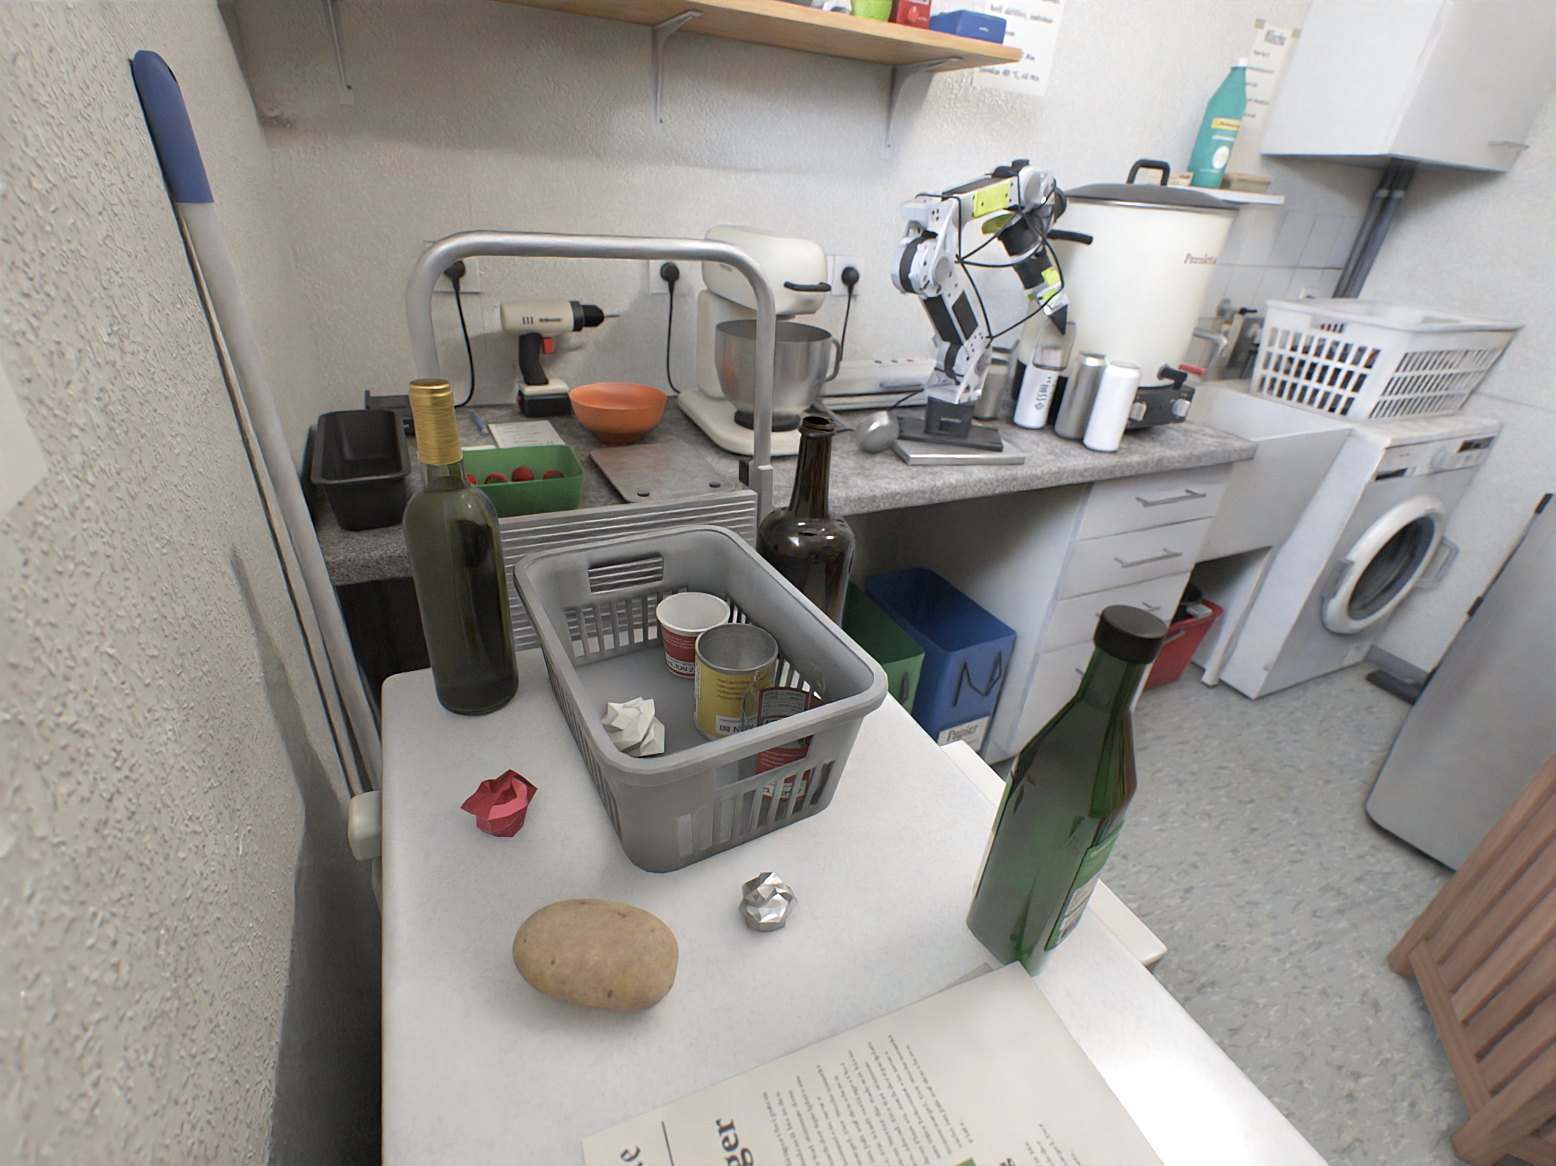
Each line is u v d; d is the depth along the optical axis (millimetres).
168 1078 335
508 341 1360
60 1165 252
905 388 1563
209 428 566
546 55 1179
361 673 983
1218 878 1603
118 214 452
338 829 787
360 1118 673
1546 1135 1072
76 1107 266
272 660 635
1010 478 1263
